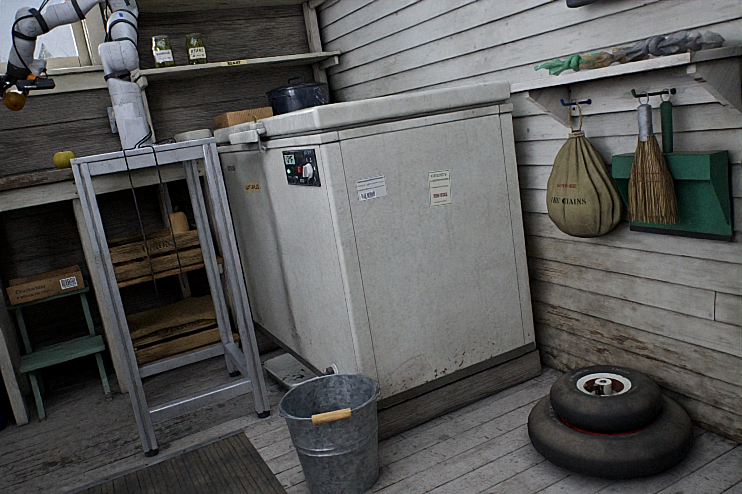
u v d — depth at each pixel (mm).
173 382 2436
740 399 1459
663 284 1581
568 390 1519
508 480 1481
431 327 1765
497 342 1883
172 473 1746
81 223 2259
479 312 1838
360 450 1492
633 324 1692
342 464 1480
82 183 1697
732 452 1455
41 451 2018
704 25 1328
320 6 2956
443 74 2207
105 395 2412
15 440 2132
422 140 1681
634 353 1722
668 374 1630
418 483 1525
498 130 1794
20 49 2137
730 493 1317
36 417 2303
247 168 2189
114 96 1891
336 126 1565
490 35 1940
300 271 1928
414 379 1758
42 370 2659
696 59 1175
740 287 1391
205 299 2749
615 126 1594
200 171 2415
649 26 1443
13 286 2289
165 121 2772
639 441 1395
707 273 1459
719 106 1341
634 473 1374
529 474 1492
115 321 1775
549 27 1714
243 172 2248
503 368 1925
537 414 1586
